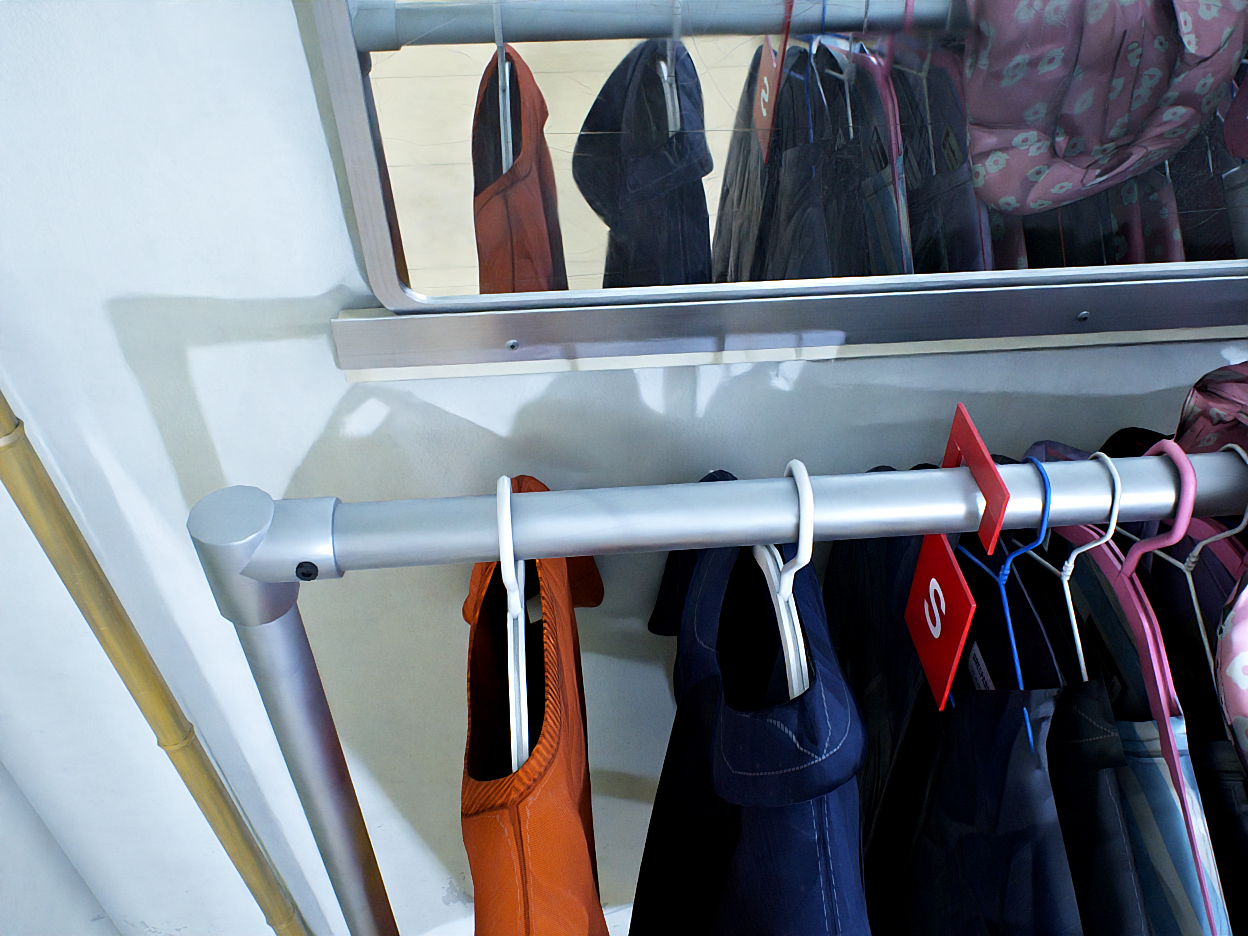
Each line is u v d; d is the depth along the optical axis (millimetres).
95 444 818
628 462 879
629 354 765
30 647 965
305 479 860
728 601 824
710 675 615
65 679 998
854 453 894
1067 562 568
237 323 758
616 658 1050
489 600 763
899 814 800
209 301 744
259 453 838
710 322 752
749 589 765
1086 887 547
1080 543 617
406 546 496
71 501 854
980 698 583
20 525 866
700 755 734
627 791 1213
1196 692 599
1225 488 522
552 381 816
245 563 489
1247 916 534
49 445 815
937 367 840
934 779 652
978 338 786
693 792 776
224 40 628
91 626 861
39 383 777
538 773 520
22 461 745
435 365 756
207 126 661
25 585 912
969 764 599
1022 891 543
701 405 845
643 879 897
